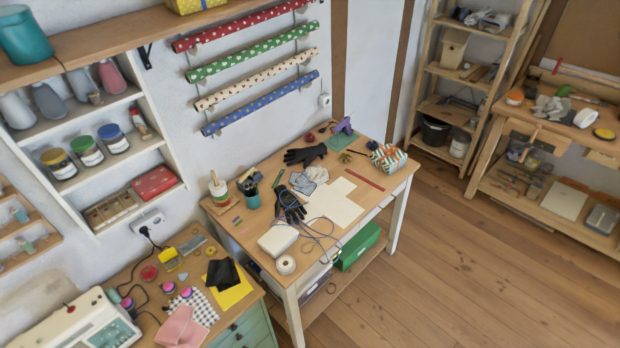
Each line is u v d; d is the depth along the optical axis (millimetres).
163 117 1326
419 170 2974
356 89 2213
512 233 2454
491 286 2169
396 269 2288
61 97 1048
